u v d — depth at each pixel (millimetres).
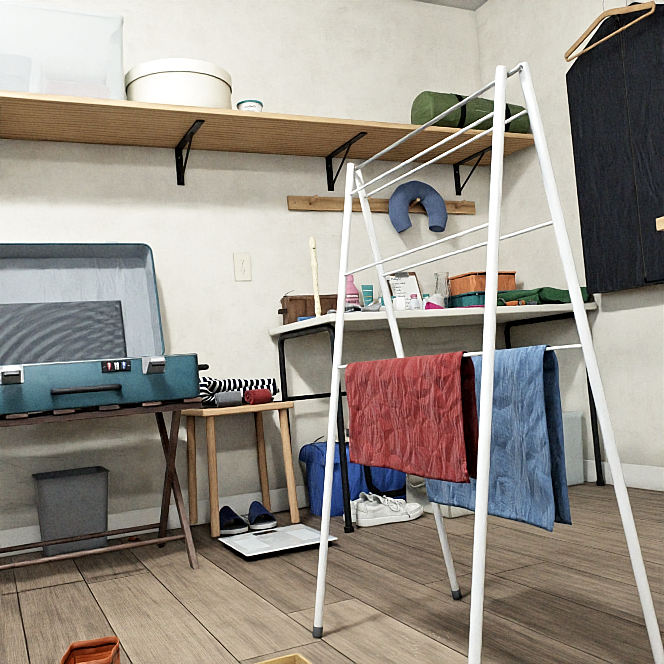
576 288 1171
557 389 1271
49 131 2650
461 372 1219
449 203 3482
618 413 2965
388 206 3338
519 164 3426
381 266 1691
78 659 1188
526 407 1298
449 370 1199
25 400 2001
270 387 2751
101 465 2737
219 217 3013
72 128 2639
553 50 3193
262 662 1305
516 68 1163
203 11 3058
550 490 1257
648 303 2806
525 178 3394
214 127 2747
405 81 3456
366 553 2203
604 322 3008
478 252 3552
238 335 3005
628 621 1482
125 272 2790
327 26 3303
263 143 2981
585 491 2903
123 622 1736
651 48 2589
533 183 3347
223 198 3027
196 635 1606
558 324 3247
